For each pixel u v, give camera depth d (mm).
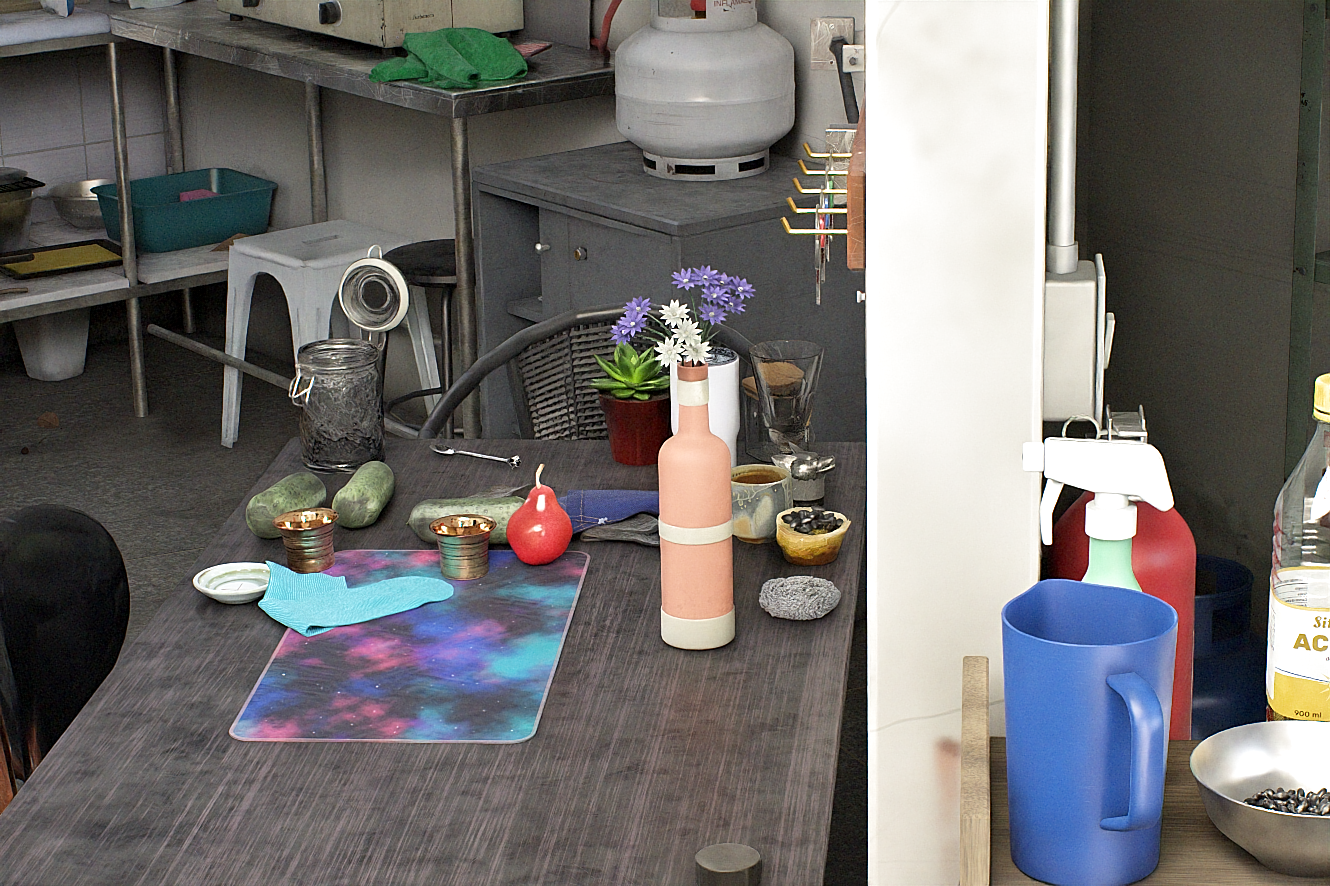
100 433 6304
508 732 2807
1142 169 4480
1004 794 1924
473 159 5999
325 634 3073
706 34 4886
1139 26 4426
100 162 6916
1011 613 1803
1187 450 4523
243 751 2782
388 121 6239
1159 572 2115
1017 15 1894
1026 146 1919
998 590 2014
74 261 6388
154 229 6475
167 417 6410
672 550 2982
